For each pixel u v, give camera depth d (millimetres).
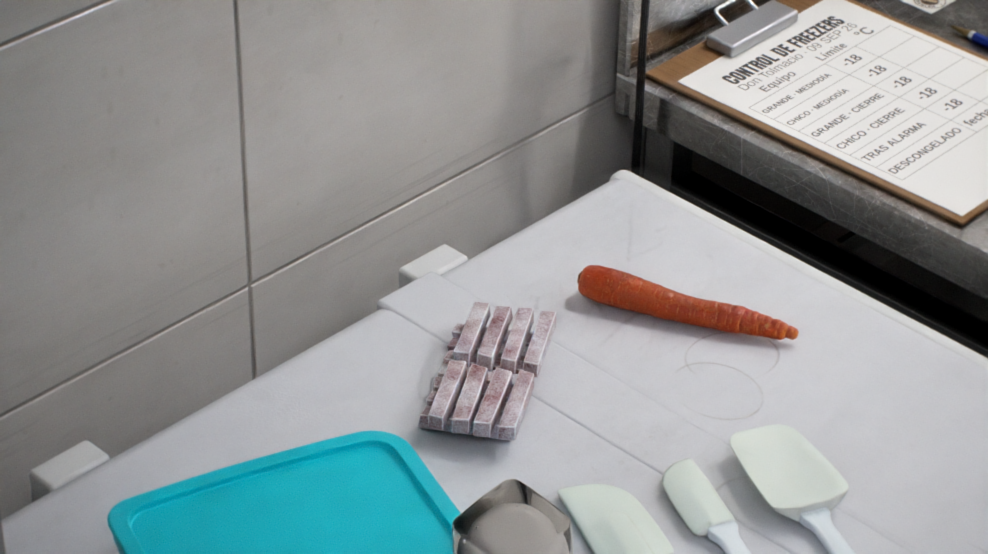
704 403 1792
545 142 2100
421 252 2041
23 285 1731
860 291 2029
